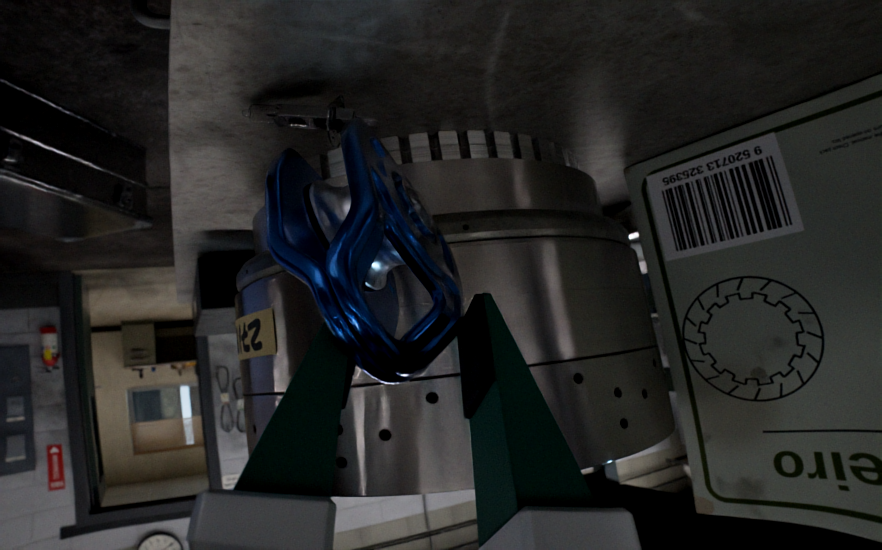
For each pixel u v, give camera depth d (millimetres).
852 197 249
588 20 180
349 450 220
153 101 1703
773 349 281
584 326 235
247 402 270
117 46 1370
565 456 111
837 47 211
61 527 3489
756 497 284
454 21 173
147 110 1755
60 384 3703
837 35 201
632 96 246
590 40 193
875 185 241
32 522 3441
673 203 327
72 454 3615
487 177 250
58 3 1179
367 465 216
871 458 242
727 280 301
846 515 250
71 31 1274
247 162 271
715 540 587
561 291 234
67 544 3483
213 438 4047
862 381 246
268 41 171
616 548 92
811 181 265
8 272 3696
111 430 7380
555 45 195
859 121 245
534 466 107
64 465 3582
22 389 3574
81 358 3976
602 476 897
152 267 4176
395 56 190
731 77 234
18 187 1451
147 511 3721
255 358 259
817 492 259
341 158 264
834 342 257
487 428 124
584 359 231
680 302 324
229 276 450
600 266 251
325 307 115
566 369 226
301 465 97
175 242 408
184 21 153
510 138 275
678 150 324
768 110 277
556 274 235
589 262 247
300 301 239
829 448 256
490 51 194
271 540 82
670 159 328
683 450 5897
